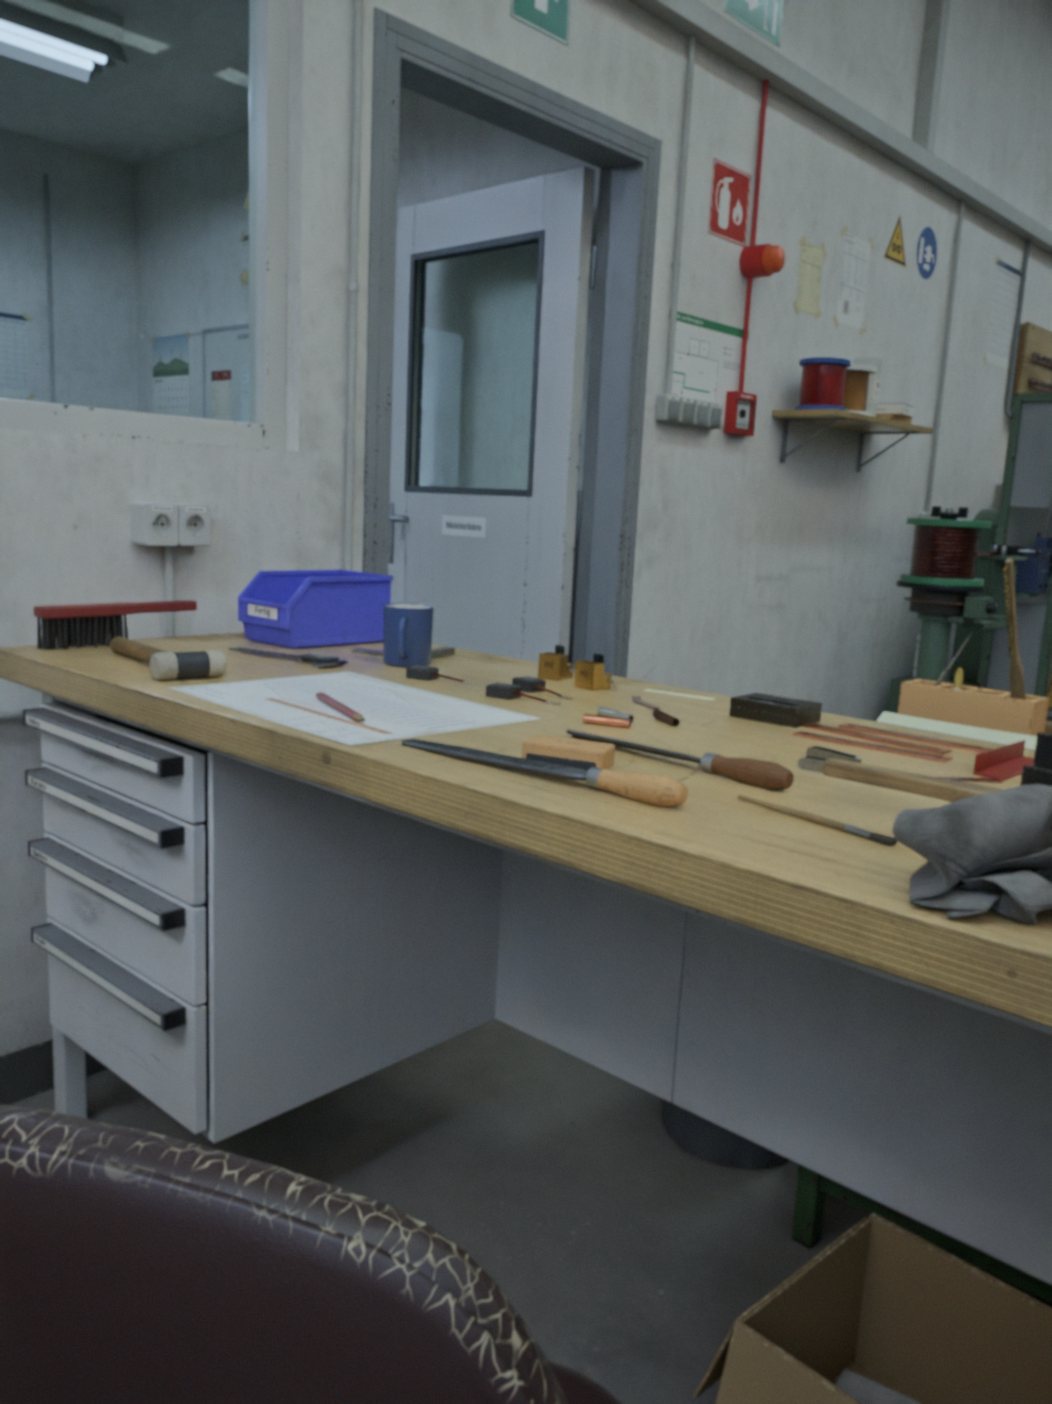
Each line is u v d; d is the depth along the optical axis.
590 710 1.484
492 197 3.205
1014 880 0.763
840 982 1.520
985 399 4.802
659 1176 1.886
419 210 3.428
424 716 1.386
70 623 1.792
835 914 0.810
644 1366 1.466
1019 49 4.491
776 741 1.340
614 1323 1.541
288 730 1.267
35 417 1.889
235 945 1.548
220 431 2.152
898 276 4.030
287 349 2.233
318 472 2.286
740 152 3.194
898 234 3.976
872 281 3.892
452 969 1.891
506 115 2.580
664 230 2.994
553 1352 1.483
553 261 3.066
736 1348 1.241
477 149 3.494
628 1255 1.682
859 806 1.056
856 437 3.988
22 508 1.855
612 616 3.104
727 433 3.373
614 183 2.950
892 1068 1.480
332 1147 1.923
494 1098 2.106
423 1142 1.951
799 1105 1.584
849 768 1.050
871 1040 1.497
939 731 1.617
